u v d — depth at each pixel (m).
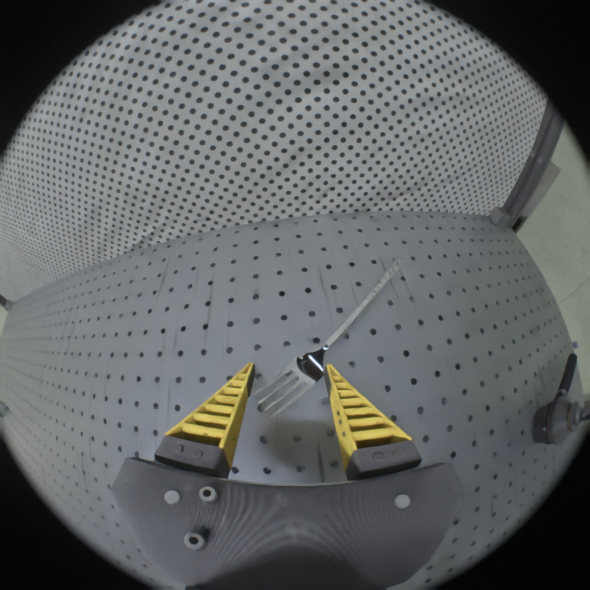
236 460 0.126
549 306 0.157
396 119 0.148
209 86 0.111
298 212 0.253
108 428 0.131
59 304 0.223
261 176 0.203
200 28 0.057
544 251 0.647
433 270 0.203
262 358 0.169
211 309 0.196
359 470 0.061
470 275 0.196
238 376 0.132
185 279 0.219
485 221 0.249
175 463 0.059
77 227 0.189
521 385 0.121
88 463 0.104
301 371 0.158
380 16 0.051
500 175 0.183
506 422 0.109
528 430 0.093
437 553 0.052
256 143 0.170
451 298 0.183
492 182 0.197
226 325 0.186
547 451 0.065
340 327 0.168
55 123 0.063
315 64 0.104
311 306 0.191
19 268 0.187
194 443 0.070
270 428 0.139
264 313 0.190
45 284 0.257
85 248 0.225
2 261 0.143
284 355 0.169
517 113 0.087
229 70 0.101
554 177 0.328
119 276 0.235
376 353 0.163
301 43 0.085
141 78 0.081
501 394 0.123
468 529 0.057
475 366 0.144
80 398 0.144
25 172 0.077
